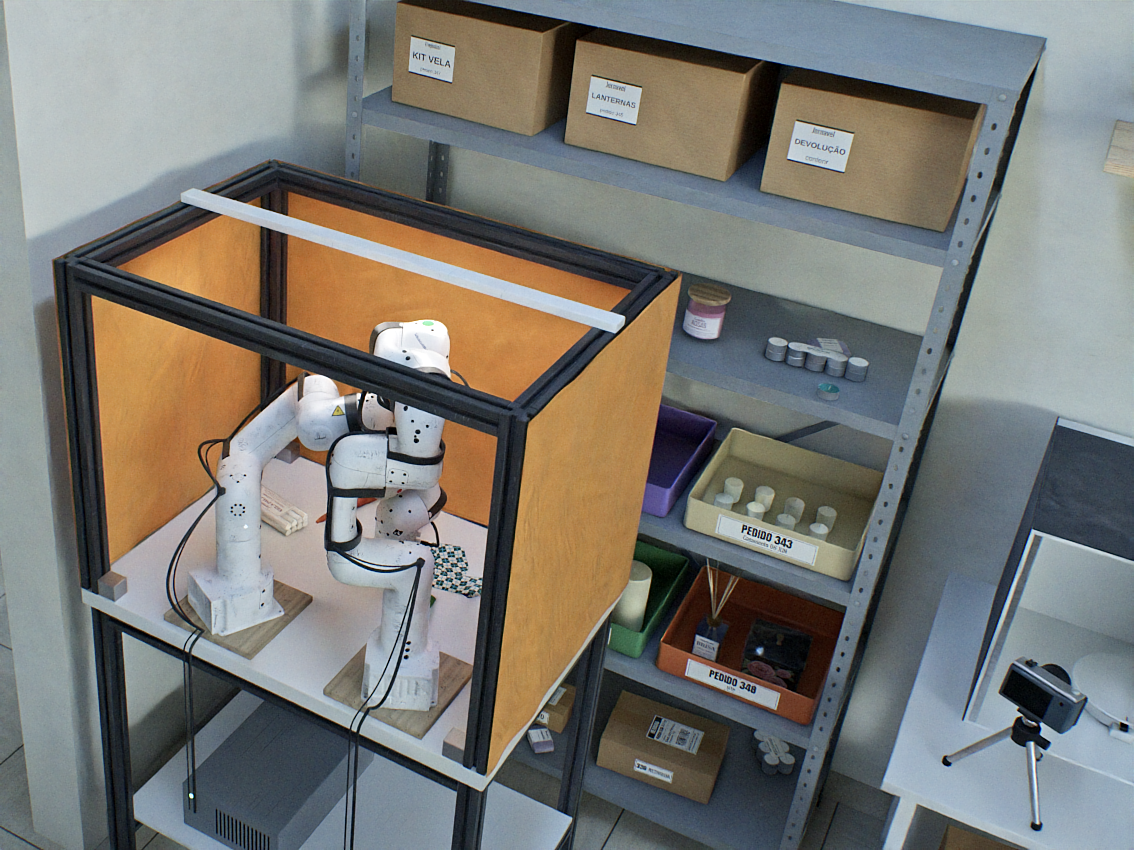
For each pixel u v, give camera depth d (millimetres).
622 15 2249
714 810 2993
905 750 2340
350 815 2791
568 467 1976
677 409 2917
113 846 2767
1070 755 2349
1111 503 2283
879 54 2128
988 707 2444
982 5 2353
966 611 2701
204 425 2643
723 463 2864
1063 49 2319
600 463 2132
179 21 2375
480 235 2364
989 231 2484
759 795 3042
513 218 3002
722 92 2294
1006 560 2764
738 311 2677
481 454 2617
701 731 3084
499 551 1895
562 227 2950
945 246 2165
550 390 1846
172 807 2776
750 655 2770
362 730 2195
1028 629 2655
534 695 2186
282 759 2758
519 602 1967
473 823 2166
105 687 2554
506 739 2138
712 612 2844
